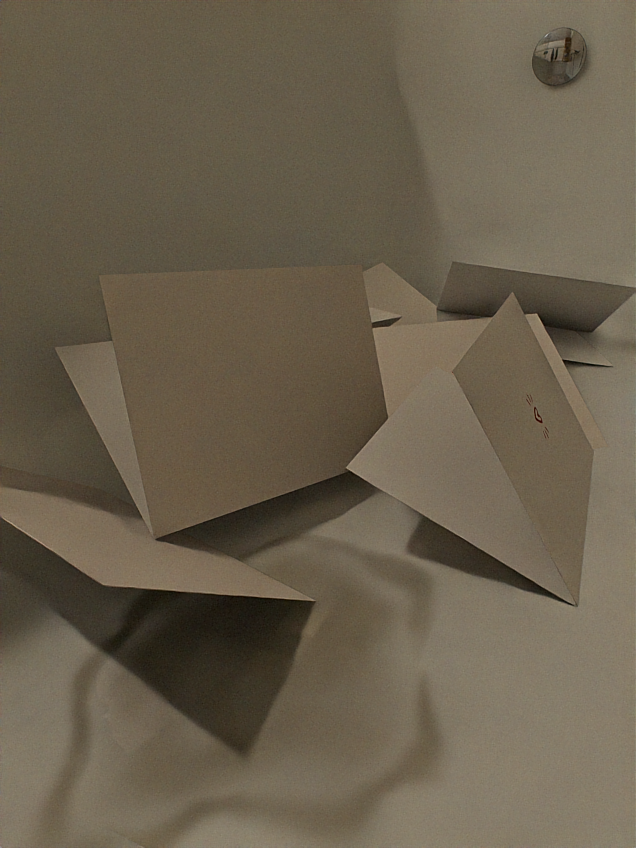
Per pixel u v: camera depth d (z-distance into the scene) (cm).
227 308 33.9
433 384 44.0
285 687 25.4
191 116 63.1
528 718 23.8
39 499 29.7
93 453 44.5
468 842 19.6
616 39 84.8
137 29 55.3
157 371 31.0
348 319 39.9
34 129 46.7
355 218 92.5
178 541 32.2
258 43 72.1
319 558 33.4
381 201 95.2
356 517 37.1
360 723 23.8
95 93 51.7
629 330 72.0
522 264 91.2
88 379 34.7
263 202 75.6
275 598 27.5
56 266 48.9
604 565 32.3
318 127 84.9
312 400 37.5
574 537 33.1
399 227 96.3
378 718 23.9
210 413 32.8
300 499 39.1
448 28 92.0
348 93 88.9
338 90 87.3
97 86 51.8
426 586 31.1
